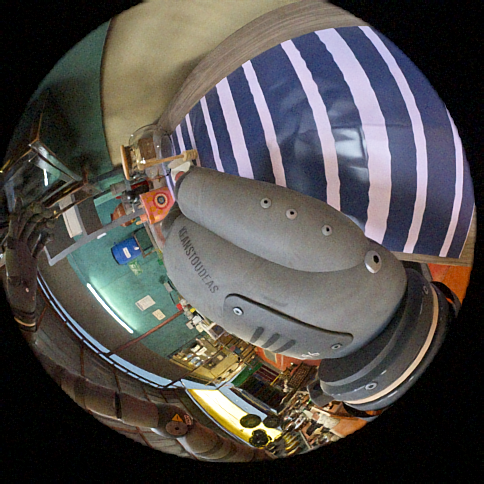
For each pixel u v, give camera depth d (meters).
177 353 2.030
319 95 0.071
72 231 0.377
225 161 0.190
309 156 0.111
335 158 0.094
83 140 0.159
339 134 0.080
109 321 1.219
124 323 1.396
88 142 0.183
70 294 0.793
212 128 0.178
